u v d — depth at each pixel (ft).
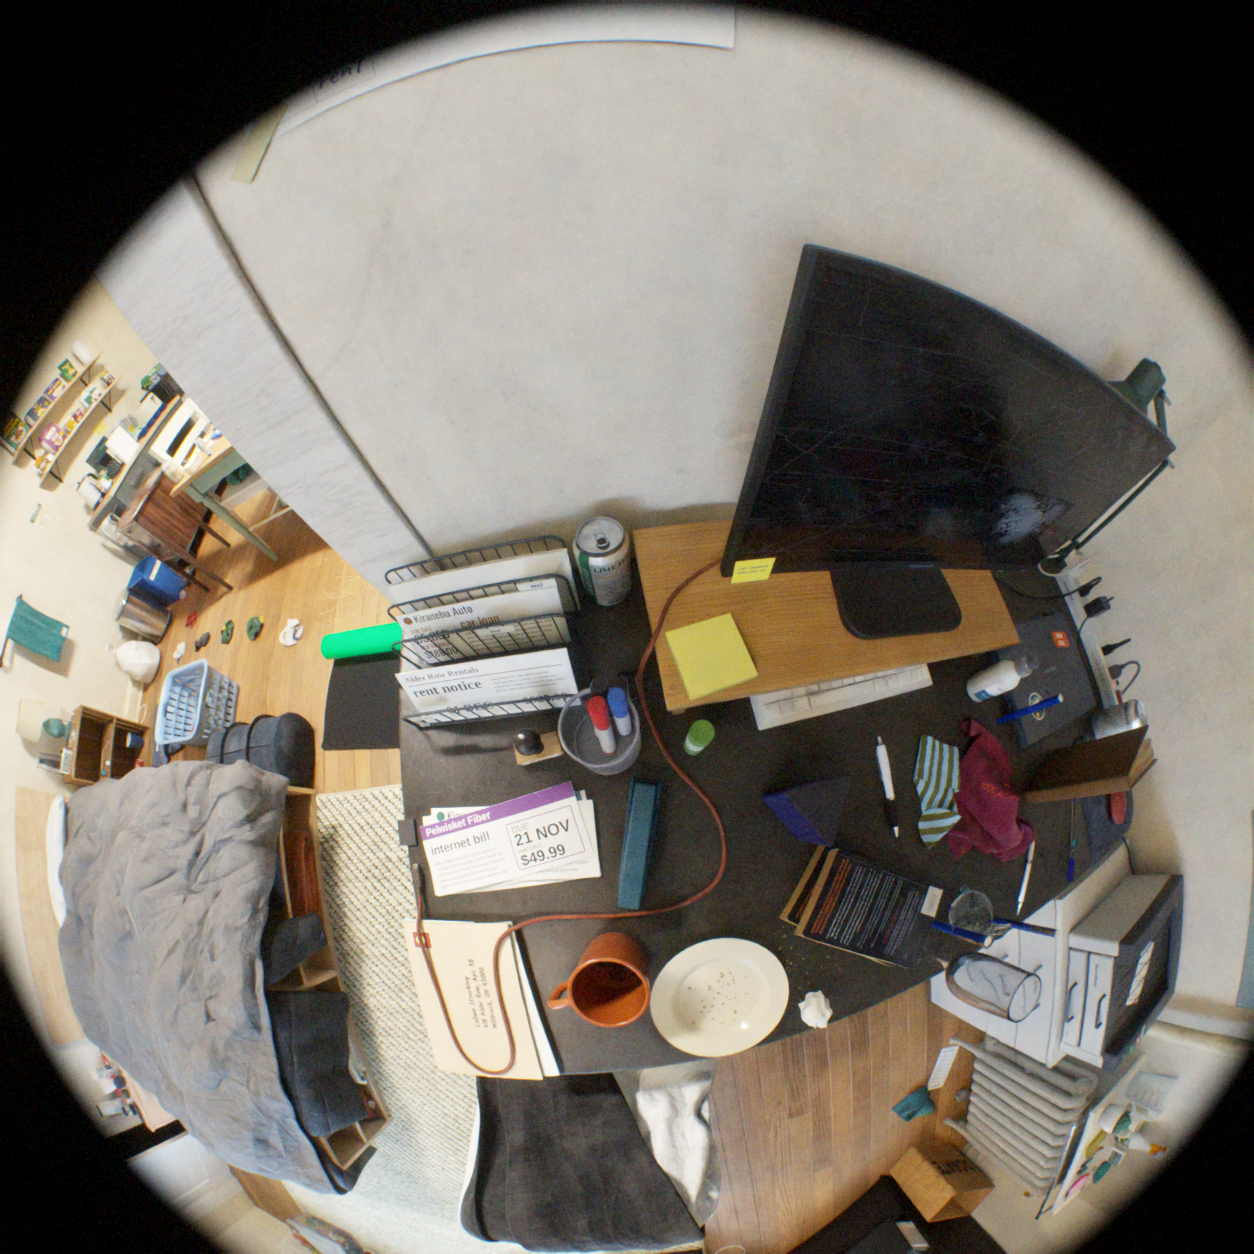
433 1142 2.558
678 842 1.492
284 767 3.367
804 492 0.875
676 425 1.184
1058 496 0.785
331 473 0.936
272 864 2.565
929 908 1.248
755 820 1.513
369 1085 2.677
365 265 0.414
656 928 1.397
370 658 4.294
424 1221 1.879
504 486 1.307
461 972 1.268
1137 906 1.191
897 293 0.350
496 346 0.773
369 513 1.169
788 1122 2.766
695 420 1.171
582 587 1.795
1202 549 0.841
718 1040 1.213
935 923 1.236
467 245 0.470
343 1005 2.733
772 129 0.237
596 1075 1.719
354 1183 1.300
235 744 3.286
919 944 1.202
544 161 0.309
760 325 0.814
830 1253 1.401
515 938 1.339
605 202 0.437
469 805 1.524
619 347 0.861
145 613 3.907
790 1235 1.973
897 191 0.324
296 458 0.816
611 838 1.496
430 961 1.274
